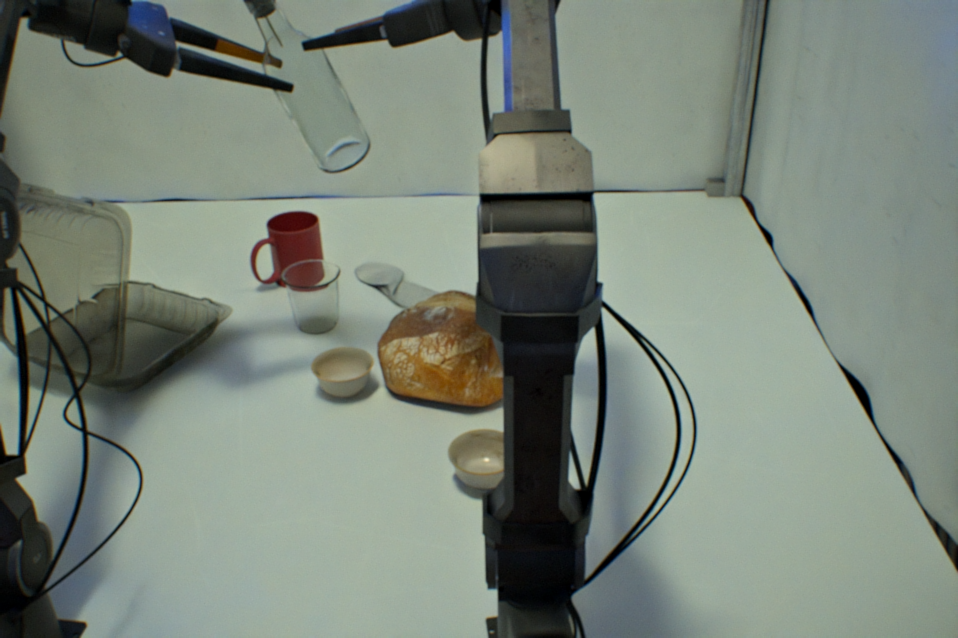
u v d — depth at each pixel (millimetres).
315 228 1424
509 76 703
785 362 1253
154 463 1101
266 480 1071
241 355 1296
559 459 706
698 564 946
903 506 1011
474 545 976
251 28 1597
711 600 906
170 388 1232
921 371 1022
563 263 638
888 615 885
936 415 980
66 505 1041
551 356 647
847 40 1211
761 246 1544
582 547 768
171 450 1121
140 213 1711
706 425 1140
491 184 655
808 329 1322
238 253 1564
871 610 890
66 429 1161
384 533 994
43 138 1696
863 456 1084
